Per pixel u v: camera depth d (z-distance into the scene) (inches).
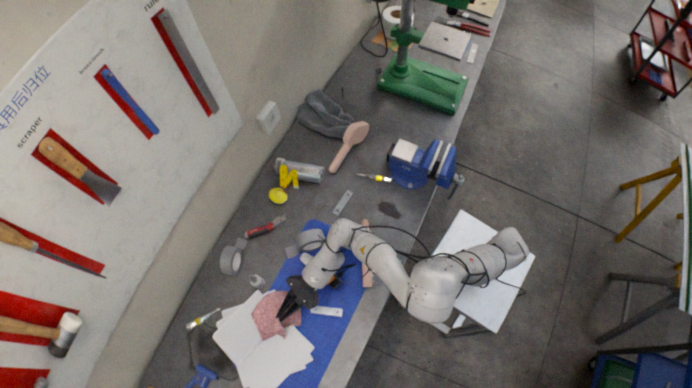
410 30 49.69
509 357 67.82
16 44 13.75
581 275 74.84
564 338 68.78
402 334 70.88
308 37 47.33
